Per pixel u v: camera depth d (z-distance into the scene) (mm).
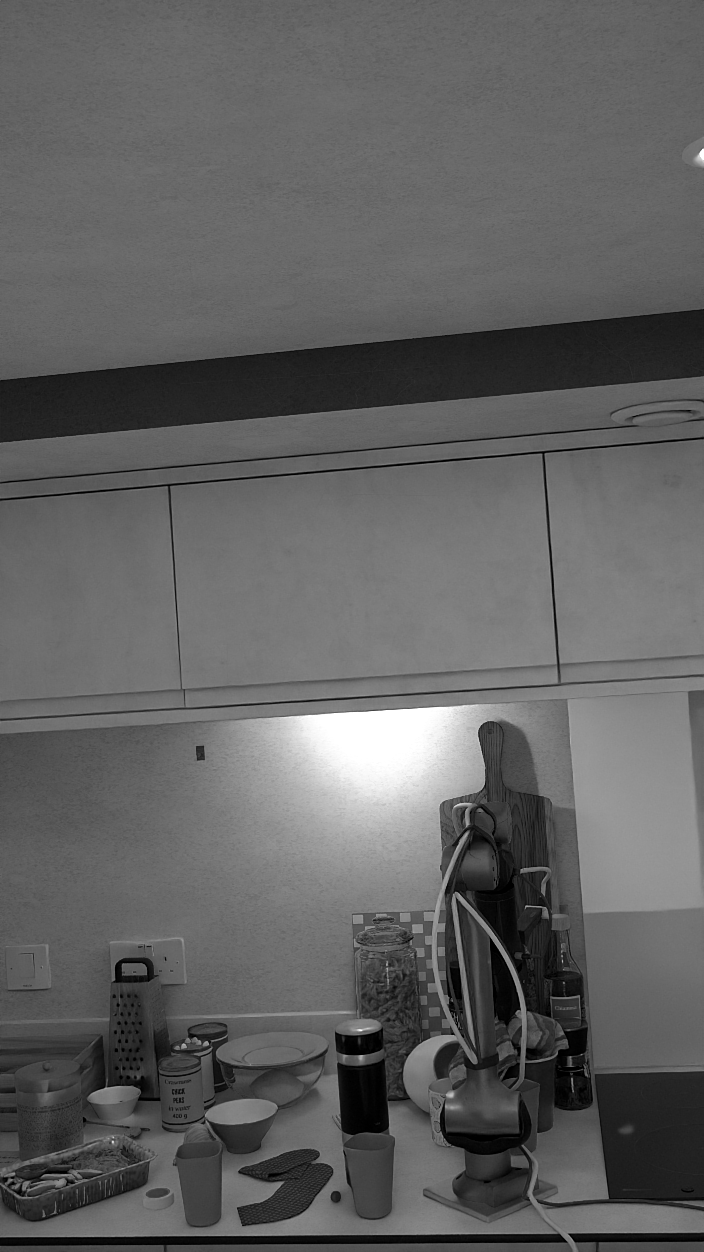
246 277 1409
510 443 2076
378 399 1748
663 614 2042
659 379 1698
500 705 2438
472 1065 1869
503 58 920
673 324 1696
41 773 2560
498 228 1301
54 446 1882
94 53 871
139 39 855
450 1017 1833
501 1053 2104
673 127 1069
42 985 2546
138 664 2157
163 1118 2237
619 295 1593
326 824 2481
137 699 2173
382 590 2097
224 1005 2505
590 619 2057
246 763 2504
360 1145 1883
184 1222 1863
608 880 2401
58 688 2176
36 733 2562
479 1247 1797
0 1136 2260
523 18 863
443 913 2444
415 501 2095
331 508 2113
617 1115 2147
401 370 1744
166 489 2153
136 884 2531
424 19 855
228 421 1779
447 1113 1872
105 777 2542
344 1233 1793
